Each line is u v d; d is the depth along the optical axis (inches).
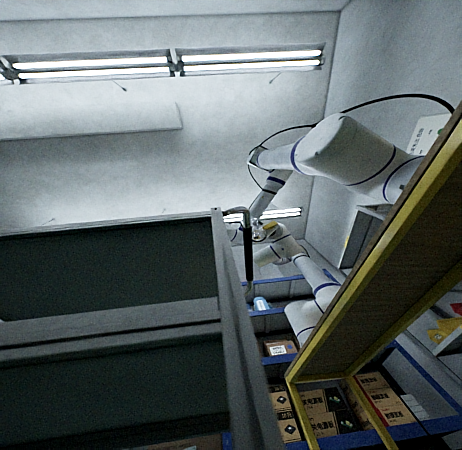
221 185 113.26
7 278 22.47
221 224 17.18
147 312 8.50
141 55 60.47
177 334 7.37
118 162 100.27
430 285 21.79
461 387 55.59
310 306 37.49
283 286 85.02
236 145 101.68
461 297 52.49
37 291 24.11
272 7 72.45
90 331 7.75
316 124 20.77
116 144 95.51
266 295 87.39
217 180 111.30
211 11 72.28
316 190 116.35
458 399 53.18
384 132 67.02
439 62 49.16
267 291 85.82
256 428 5.02
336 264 108.01
